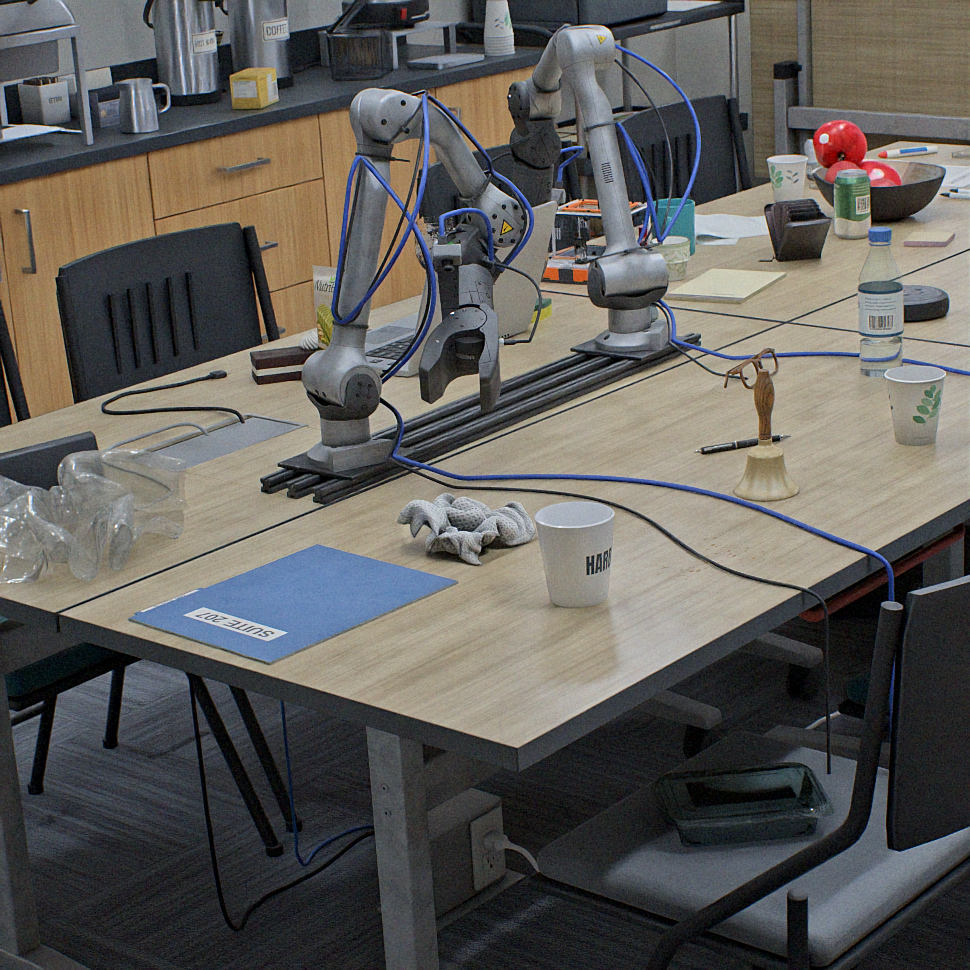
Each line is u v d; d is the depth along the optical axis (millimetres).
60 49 5619
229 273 4156
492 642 2501
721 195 5258
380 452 3055
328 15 6291
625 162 4908
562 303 3963
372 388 3022
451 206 4642
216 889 3593
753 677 4259
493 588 2659
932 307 3689
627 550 2754
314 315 5706
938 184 4397
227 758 3686
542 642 2492
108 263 3976
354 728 4149
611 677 2389
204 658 2514
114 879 3646
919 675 2222
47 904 3580
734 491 2928
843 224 4291
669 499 2926
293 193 5587
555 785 3874
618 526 2839
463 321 2989
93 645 3335
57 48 5077
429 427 3228
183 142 5267
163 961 3388
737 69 6946
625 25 6535
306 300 5677
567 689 2366
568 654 2455
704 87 7478
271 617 2604
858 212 4277
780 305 3856
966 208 4508
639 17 6565
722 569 2668
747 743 2867
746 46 7331
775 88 6810
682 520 2846
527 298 3748
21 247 4990
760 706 4132
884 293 3349
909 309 3684
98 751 4121
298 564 2768
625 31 6480
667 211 3572
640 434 3202
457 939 3397
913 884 2522
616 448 3147
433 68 5974
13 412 5042
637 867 2573
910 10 6543
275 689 2449
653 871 2562
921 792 2272
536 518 2578
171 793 3936
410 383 3530
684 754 3917
